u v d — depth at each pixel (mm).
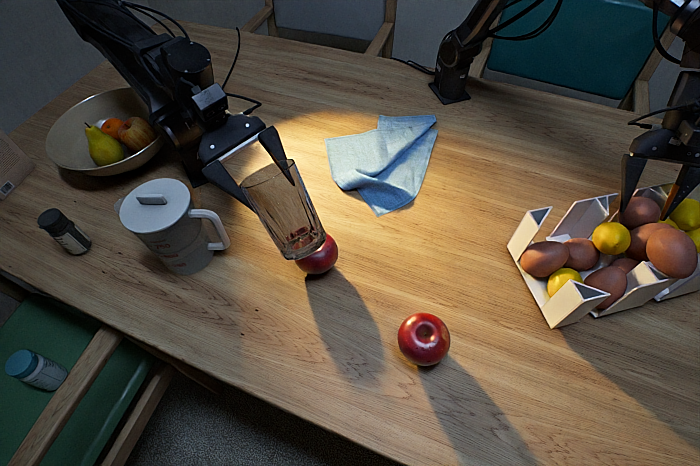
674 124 534
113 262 703
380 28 1356
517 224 725
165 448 1191
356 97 967
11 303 1501
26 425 816
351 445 1184
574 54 1164
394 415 540
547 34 1159
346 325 620
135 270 691
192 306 647
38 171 851
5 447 791
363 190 783
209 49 1128
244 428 1220
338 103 955
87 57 1951
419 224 732
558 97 948
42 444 612
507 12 1172
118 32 585
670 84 1452
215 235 731
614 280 561
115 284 676
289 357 593
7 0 1536
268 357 594
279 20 1504
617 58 1121
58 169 852
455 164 821
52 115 972
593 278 583
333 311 635
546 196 763
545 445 511
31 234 747
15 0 1564
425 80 1002
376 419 538
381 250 701
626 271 588
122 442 834
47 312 982
